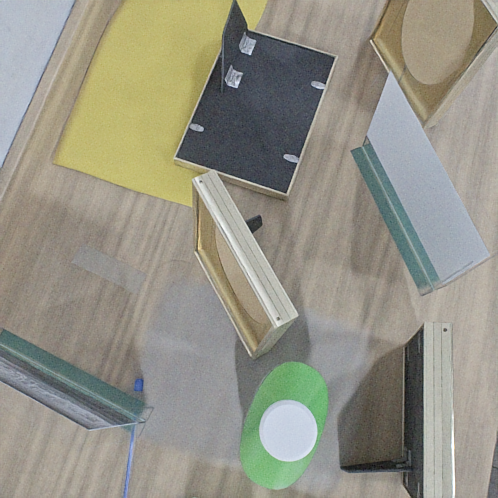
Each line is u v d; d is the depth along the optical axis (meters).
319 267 0.617
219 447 0.566
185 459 0.563
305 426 0.321
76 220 0.635
